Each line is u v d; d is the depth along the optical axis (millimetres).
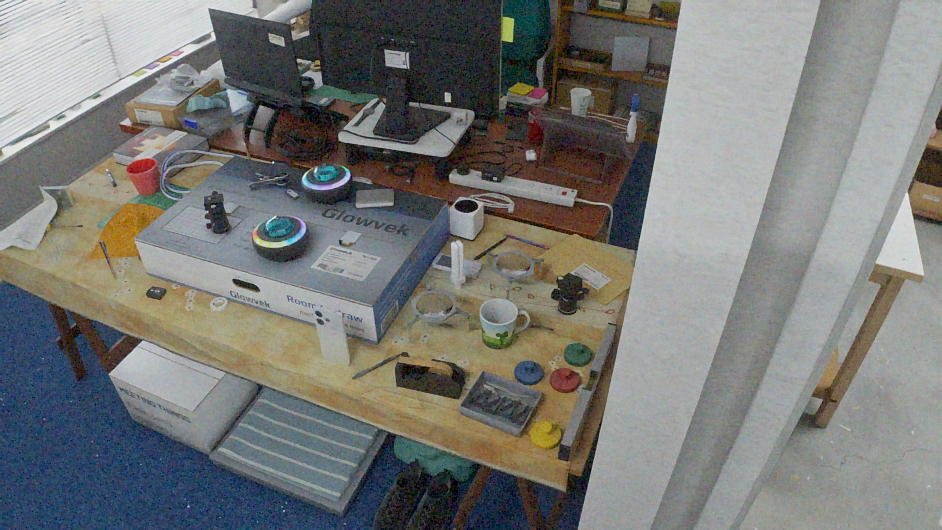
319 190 1822
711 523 1146
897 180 672
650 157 3835
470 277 1838
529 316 1717
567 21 3890
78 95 3371
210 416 2167
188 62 4152
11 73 2960
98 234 1993
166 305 1739
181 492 2113
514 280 1828
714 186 676
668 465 964
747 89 603
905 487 2097
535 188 2110
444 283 1818
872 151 665
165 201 2130
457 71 2063
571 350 1598
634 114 2353
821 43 637
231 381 2240
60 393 2425
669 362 844
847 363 2118
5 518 1985
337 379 1546
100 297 1780
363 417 1562
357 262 1673
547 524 1773
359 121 2289
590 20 3918
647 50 3767
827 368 2336
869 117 646
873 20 602
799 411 1068
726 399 976
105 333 2690
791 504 2076
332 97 2707
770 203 766
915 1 562
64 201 2110
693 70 614
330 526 2037
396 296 1683
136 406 2245
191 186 2205
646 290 791
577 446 1404
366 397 1506
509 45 3391
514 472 1441
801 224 764
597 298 1762
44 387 2445
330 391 1548
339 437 2242
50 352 2595
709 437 1038
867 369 2536
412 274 1755
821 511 2048
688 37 597
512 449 1398
